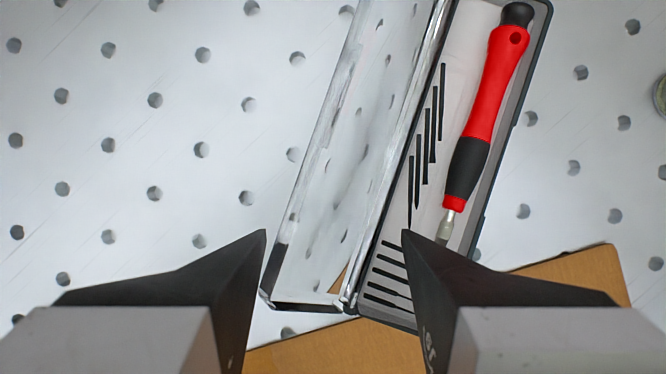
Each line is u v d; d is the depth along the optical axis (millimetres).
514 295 81
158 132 269
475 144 138
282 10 263
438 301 88
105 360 62
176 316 72
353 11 267
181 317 72
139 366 61
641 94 266
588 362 65
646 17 262
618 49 264
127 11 263
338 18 263
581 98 266
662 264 275
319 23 263
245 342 104
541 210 272
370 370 277
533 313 72
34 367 61
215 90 267
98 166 271
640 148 269
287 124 268
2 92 267
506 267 275
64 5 274
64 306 78
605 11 262
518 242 274
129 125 269
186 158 270
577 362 65
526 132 268
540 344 65
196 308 74
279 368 277
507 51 139
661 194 271
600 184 271
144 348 65
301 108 267
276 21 263
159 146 270
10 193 272
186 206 273
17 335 68
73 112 268
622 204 271
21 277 277
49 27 264
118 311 73
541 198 271
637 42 263
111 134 269
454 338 77
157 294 81
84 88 267
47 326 70
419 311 107
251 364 277
